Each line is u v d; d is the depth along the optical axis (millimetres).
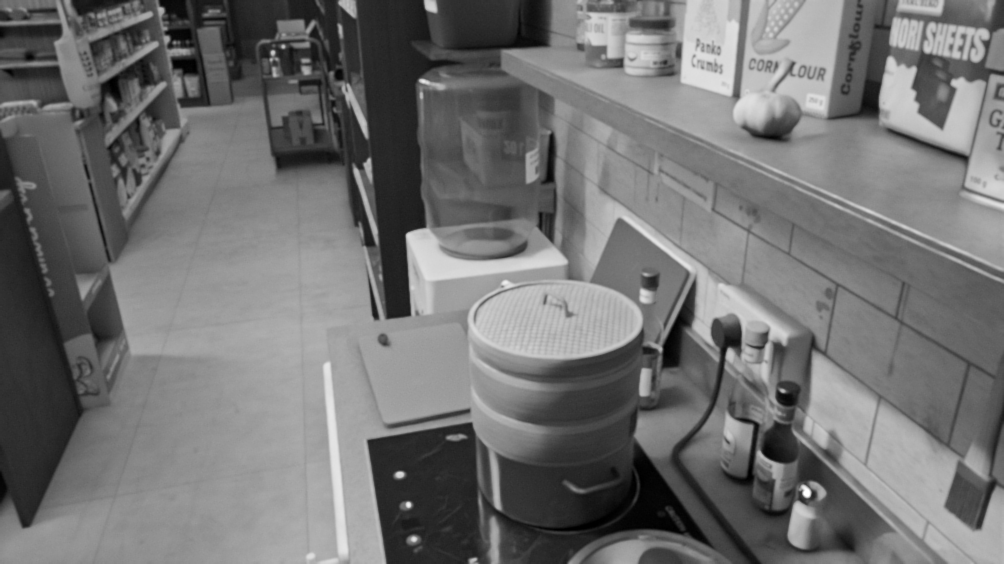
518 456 826
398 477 956
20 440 2290
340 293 3818
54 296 2691
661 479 944
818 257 942
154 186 5653
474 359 838
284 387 2994
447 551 838
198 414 2830
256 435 2697
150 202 5328
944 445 781
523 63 1227
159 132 6565
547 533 860
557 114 1870
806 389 1001
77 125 3927
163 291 3889
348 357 1382
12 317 2343
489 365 808
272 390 2975
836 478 929
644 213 1435
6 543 2221
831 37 727
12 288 2370
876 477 889
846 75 744
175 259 4301
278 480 2462
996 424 638
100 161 4230
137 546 2198
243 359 3211
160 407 2880
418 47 1897
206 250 4424
